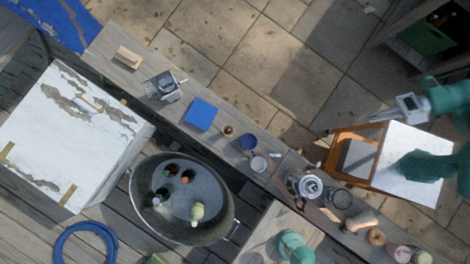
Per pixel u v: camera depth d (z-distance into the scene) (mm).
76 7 1027
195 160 1217
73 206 1054
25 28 987
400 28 1821
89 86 1080
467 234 2215
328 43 2203
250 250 1118
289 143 2141
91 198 1118
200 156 1521
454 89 772
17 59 1443
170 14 2124
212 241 1162
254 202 1418
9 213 1329
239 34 2153
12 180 1336
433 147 1388
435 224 2200
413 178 1362
